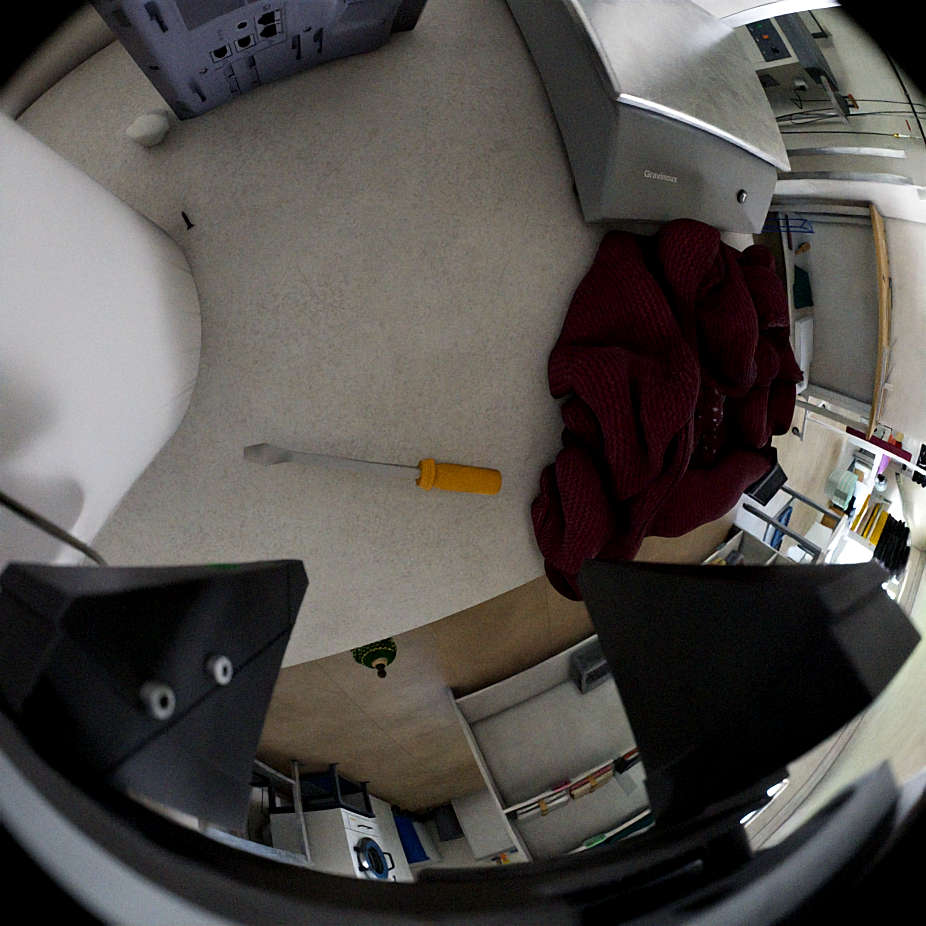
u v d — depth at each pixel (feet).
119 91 0.257
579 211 0.851
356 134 0.613
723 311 0.877
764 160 0.657
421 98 0.609
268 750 5.453
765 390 1.077
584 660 5.961
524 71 0.625
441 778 8.041
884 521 11.398
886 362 3.159
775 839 3.258
